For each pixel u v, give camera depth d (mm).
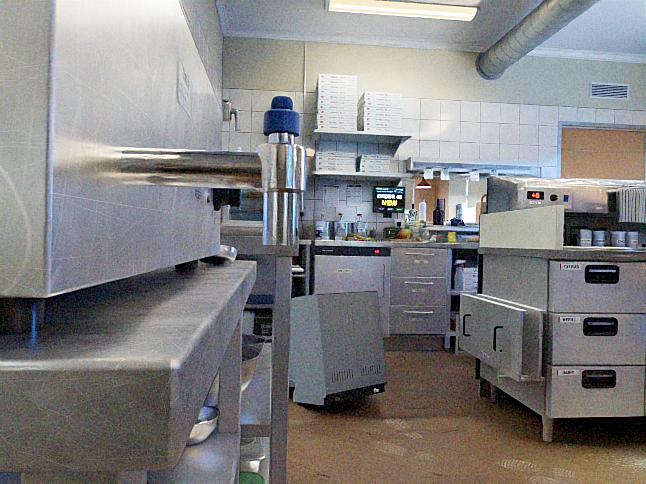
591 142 6287
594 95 4970
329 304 2614
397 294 4089
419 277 4107
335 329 2609
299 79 4686
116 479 197
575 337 2185
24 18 175
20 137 175
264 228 270
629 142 5608
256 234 1124
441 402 2822
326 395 2539
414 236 4562
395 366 3624
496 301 2619
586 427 2474
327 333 2575
